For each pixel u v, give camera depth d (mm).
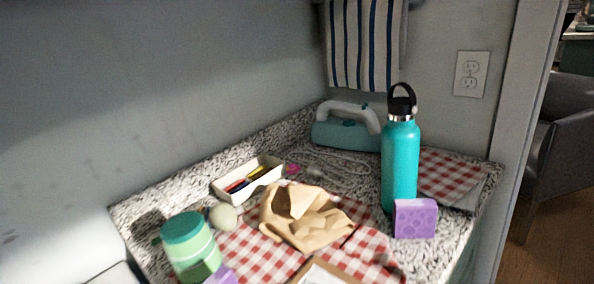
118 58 587
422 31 759
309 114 1018
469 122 769
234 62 781
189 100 715
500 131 711
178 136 716
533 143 1546
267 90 886
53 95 528
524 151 707
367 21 767
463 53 709
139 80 624
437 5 711
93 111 578
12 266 542
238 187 781
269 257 570
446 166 734
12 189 517
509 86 661
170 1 632
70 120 554
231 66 777
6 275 539
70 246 603
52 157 548
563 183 1401
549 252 1500
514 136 695
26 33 485
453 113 788
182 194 735
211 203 756
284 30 880
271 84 892
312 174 786
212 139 787
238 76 800
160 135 684
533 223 1679
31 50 494
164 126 686
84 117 569
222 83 770
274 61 879
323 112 938
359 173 779
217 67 749
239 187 782
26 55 491
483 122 745
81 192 595
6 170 506
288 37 897
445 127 819
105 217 639
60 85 532
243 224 666
